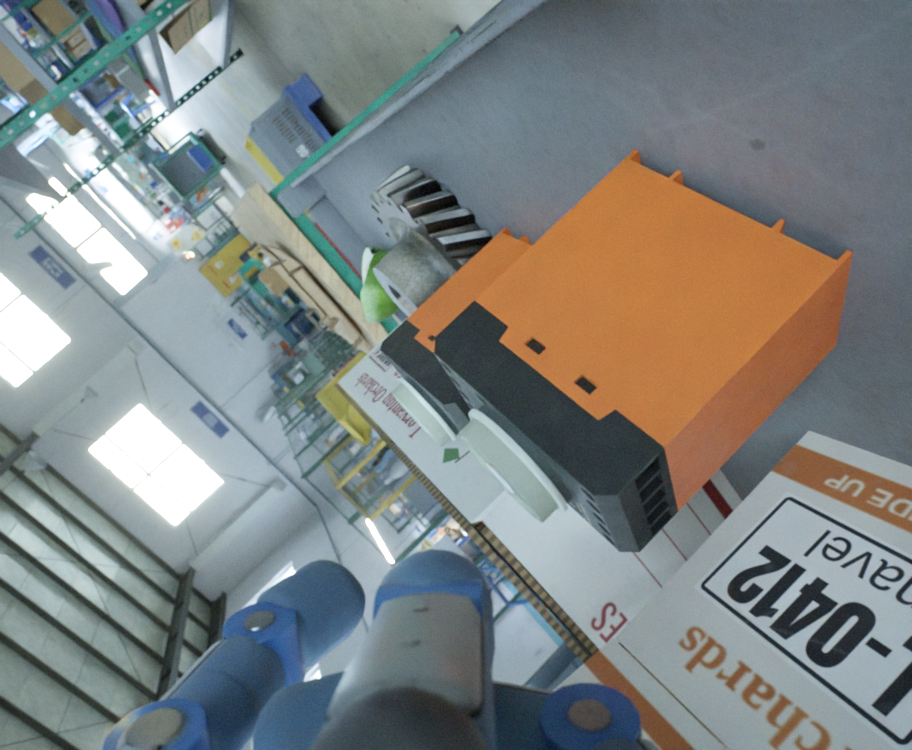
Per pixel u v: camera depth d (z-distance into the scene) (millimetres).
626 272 208
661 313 197
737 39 166
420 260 435
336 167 599
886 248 177
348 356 22526
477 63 273
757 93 173
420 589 116
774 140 180
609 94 221
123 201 20035
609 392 190
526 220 351
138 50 3321
